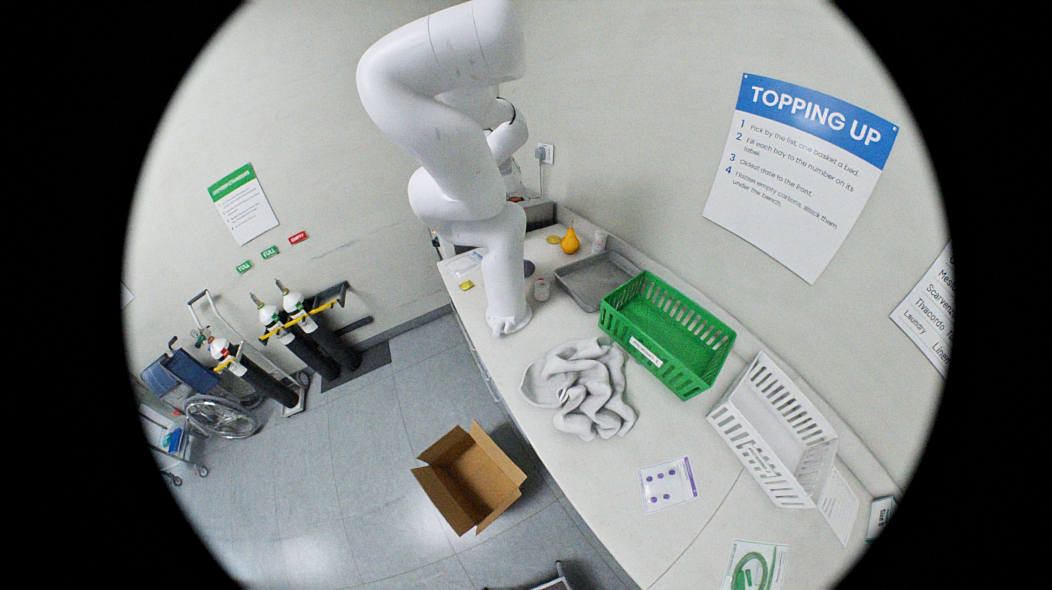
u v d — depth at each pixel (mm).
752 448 263
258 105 352
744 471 275
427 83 147
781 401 327
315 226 855
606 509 276
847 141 127
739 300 461
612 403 385
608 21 366
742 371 423
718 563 163
